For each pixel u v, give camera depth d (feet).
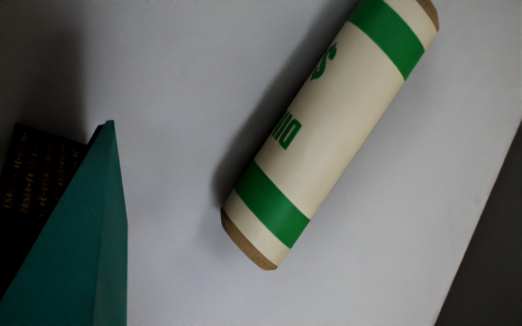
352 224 0.680
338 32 0.638
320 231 0.674
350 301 0.696
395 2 0.584
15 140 0.547
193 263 0.650
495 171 0.705
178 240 0.642
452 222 0.705
